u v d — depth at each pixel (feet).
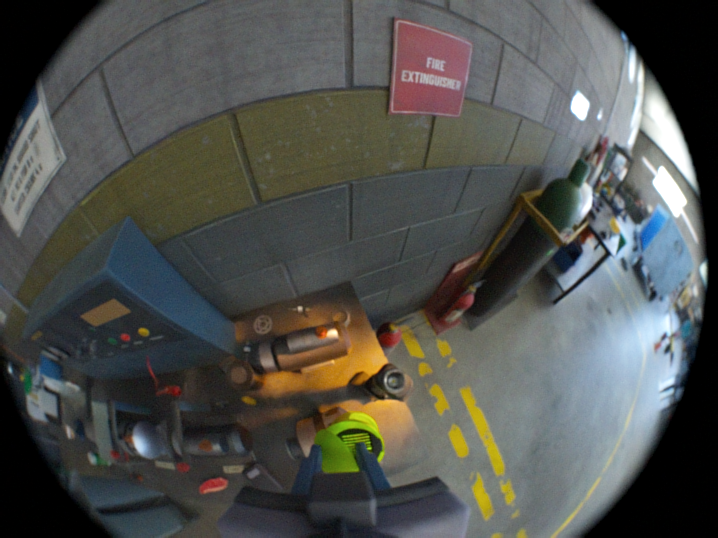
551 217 2.102
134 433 0.822
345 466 0.505
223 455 1.034
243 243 1.496
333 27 0.572
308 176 1.278
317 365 1.827
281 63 0.671
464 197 2.039
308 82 0.802
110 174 0.606
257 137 0.951
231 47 0.502
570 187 1.694
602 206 3.713
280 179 1.219
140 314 0.863
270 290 2.095
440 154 1.470
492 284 3.804
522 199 2.409
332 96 0.907
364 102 0.986
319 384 1.802
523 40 0.553
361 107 1.008
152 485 0.694
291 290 2.235
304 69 0.735
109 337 0.852
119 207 0.774
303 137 1.056
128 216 0.773
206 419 1.459
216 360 1.792
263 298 2.160
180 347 1.343
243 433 1.250
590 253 5.190
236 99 0.735
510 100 1.105
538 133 1.496
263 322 2.181
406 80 0.900
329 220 1.658
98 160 0.488
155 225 1.024
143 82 0.389
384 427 1.535
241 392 1.709
